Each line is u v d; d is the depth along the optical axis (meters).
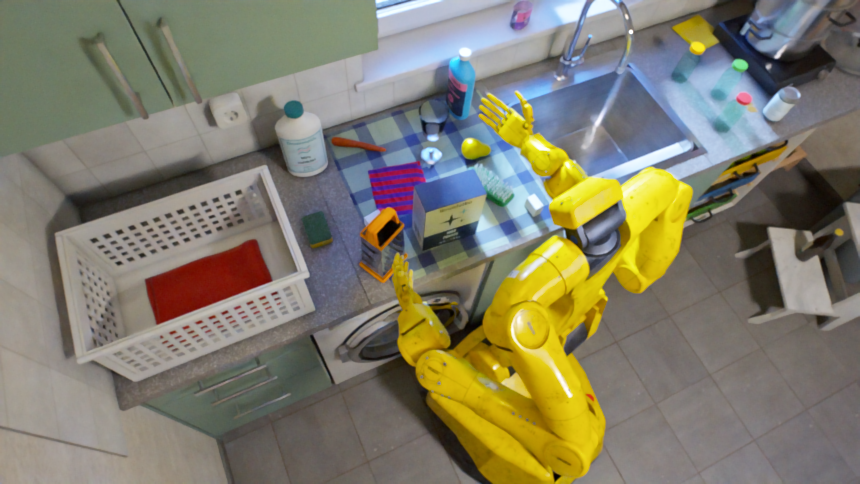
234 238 1.521
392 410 2.213
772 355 2.418
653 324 2.457
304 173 1.618
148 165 1.531
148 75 0.912
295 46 0.994
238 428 2.147
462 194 1.378
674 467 2.173
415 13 1.654
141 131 1.420
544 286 0.974
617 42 1.990
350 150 1.692
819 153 2.793
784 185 2.866
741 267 2.619
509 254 1.733
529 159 1.442
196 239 1.465
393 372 2.286
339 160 1.672
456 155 1.707
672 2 1.973
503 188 1.579
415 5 1.642
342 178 1.642
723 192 2.415
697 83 1.916
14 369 0.939
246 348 1.385
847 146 2.647
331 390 2.237
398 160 1.685
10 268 1.053
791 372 2.387
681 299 2.521
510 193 1.564
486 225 1.594
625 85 1.974
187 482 1.582
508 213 1.618
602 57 1.945
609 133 2.151
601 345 2.395
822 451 2.235
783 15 1.774
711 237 2.689
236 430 2.143
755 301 2.539
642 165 1.782
